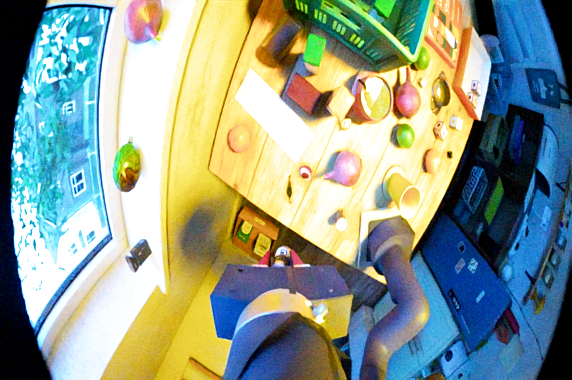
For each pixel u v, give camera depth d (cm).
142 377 27.1
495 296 36.6
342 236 51.3
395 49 21.4
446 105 32.4
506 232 50.2
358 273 147.7
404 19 26.6
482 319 40.1
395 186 38.8
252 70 39.6
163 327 45.6
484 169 77.9
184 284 63.2
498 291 35.5
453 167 39.3
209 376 55.7
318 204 49.0
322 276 16.8
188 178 43.6
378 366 22.6
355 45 32.6
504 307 26.6
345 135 42.4
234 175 49.4
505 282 39.8
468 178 92.5
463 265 72.6
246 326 8.4
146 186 26.1
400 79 35.5
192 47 24.0
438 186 42.2
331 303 13.0
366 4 29.8
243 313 10.2
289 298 10.4
